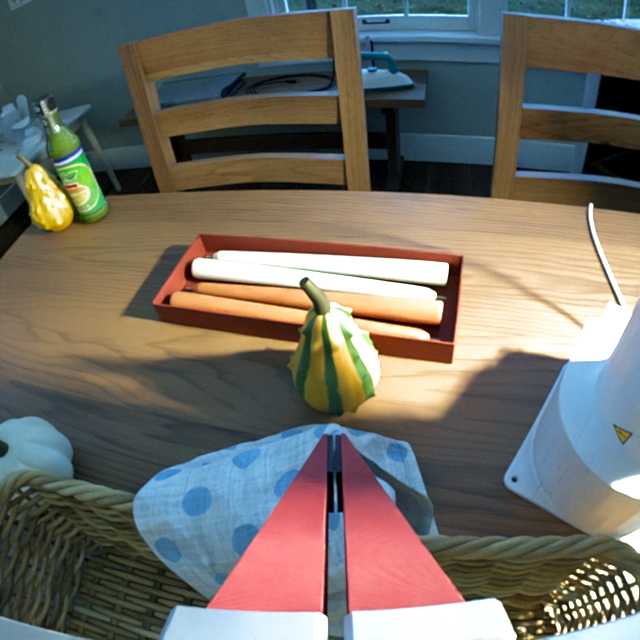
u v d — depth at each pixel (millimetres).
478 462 319
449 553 184
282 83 1738
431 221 510
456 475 315
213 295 459
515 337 388
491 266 450
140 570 287
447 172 1938
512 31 505
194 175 816
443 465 322
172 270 512
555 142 1785
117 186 2230
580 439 241
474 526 287
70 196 583
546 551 175
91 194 588
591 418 246
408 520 267
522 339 386
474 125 1839
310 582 84
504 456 318
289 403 376
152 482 225
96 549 299
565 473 254
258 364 407
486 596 229
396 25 1635
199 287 462
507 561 197
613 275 420
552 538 180
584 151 1054
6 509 232
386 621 67
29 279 551
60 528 269
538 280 429
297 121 716
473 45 1558
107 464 354
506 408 344
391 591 80
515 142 611
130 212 617
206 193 616
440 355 374
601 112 557
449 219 509
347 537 101
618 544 169
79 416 391
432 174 1939
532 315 402
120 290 503
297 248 480
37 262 575
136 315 471
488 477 310
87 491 224
